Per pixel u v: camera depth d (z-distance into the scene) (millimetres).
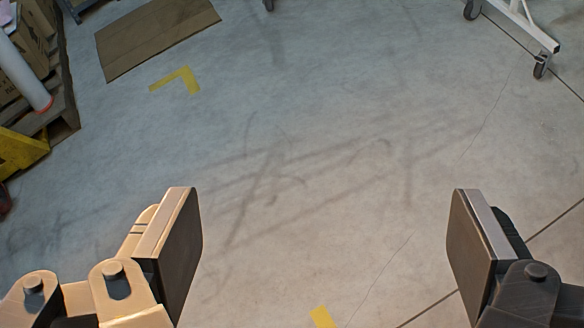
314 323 1361
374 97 1744
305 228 1517
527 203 1449
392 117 1687
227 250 1517
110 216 1653
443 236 1438
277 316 1386
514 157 1538
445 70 1768
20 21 1747
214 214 1590
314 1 2092
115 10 2371
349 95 1765
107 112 1937
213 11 2161
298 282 1431
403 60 1821
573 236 1370
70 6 2260
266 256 1488
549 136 1560
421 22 1924
